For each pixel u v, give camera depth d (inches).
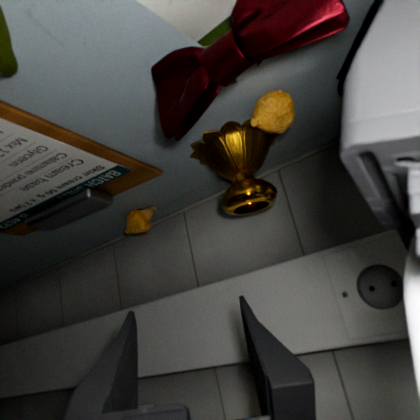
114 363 8.04
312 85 11.79
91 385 7.54
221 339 16.33
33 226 16.54
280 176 17.51
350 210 15.40
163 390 19.69
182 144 13.71
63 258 25.52
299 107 12.91
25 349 25.05
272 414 7.34
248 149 13.27
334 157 16.12
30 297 28.37
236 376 17.33
